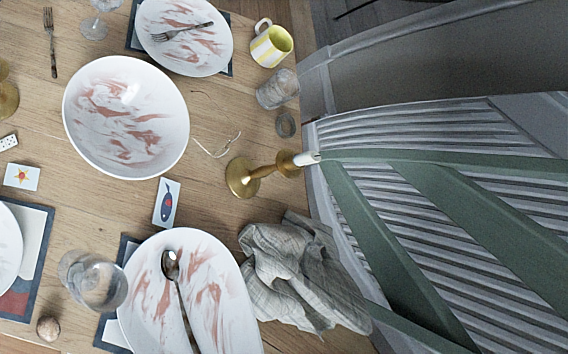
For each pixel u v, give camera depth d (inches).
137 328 20.64
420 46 51.80
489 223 28.90
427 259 41.99
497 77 47.10
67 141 27.03
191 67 30.47
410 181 30.65
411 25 52.71
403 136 44.45
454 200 29.53
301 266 22.26
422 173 30.20
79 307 21.68
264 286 22.10
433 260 41.78
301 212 25.83
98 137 26.92
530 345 39.42
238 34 33.74
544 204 39.26
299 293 21.79
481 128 41.81
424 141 43.66
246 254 23.61
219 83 30.80
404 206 43.16
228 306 21.74
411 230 42.68
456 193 29.44
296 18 76.59
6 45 30.55
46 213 24.19
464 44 49.61
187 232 23.57
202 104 29.64
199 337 20.94
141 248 22.82
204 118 29.03
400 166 30.88
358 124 48.08
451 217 29.68
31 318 21.09
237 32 33.84
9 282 21.28
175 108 25.70
